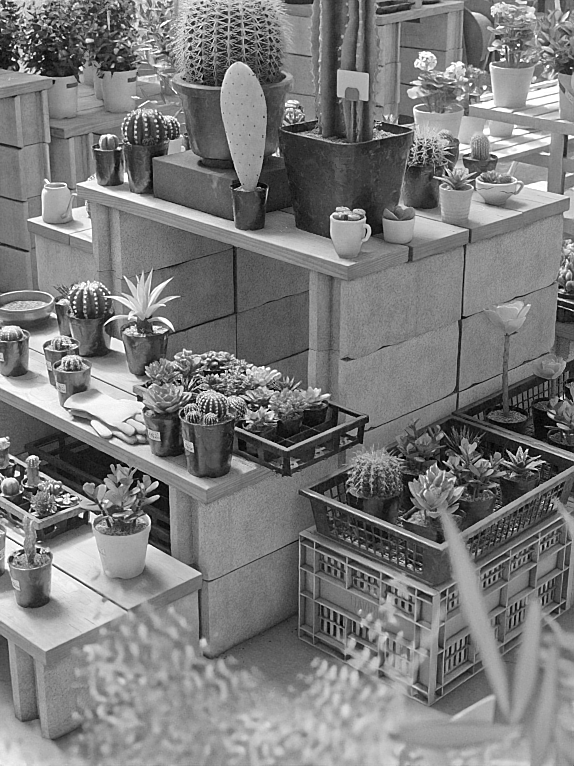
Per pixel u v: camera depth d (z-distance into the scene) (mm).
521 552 2958
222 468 2844
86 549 2954
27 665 2720
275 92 3192
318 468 3043
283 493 2983
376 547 2866
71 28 4999
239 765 1126
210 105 3192
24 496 3154
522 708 887
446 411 3336
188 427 2800
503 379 3218
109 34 5182
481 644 874
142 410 2928
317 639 3017
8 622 2690
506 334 3181
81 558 2919
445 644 2811
